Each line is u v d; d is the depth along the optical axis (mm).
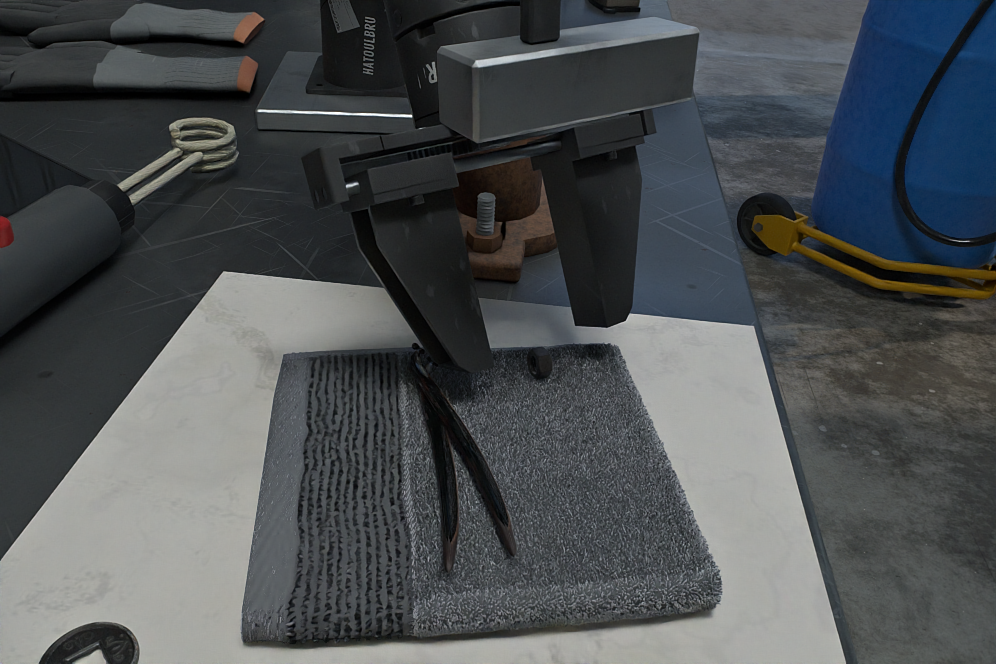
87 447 326
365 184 299
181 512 297
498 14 305
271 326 397
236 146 533
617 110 279
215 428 335
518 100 256
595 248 348
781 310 2179
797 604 279
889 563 1480
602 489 298
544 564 267
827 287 2295
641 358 392
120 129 598
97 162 548
